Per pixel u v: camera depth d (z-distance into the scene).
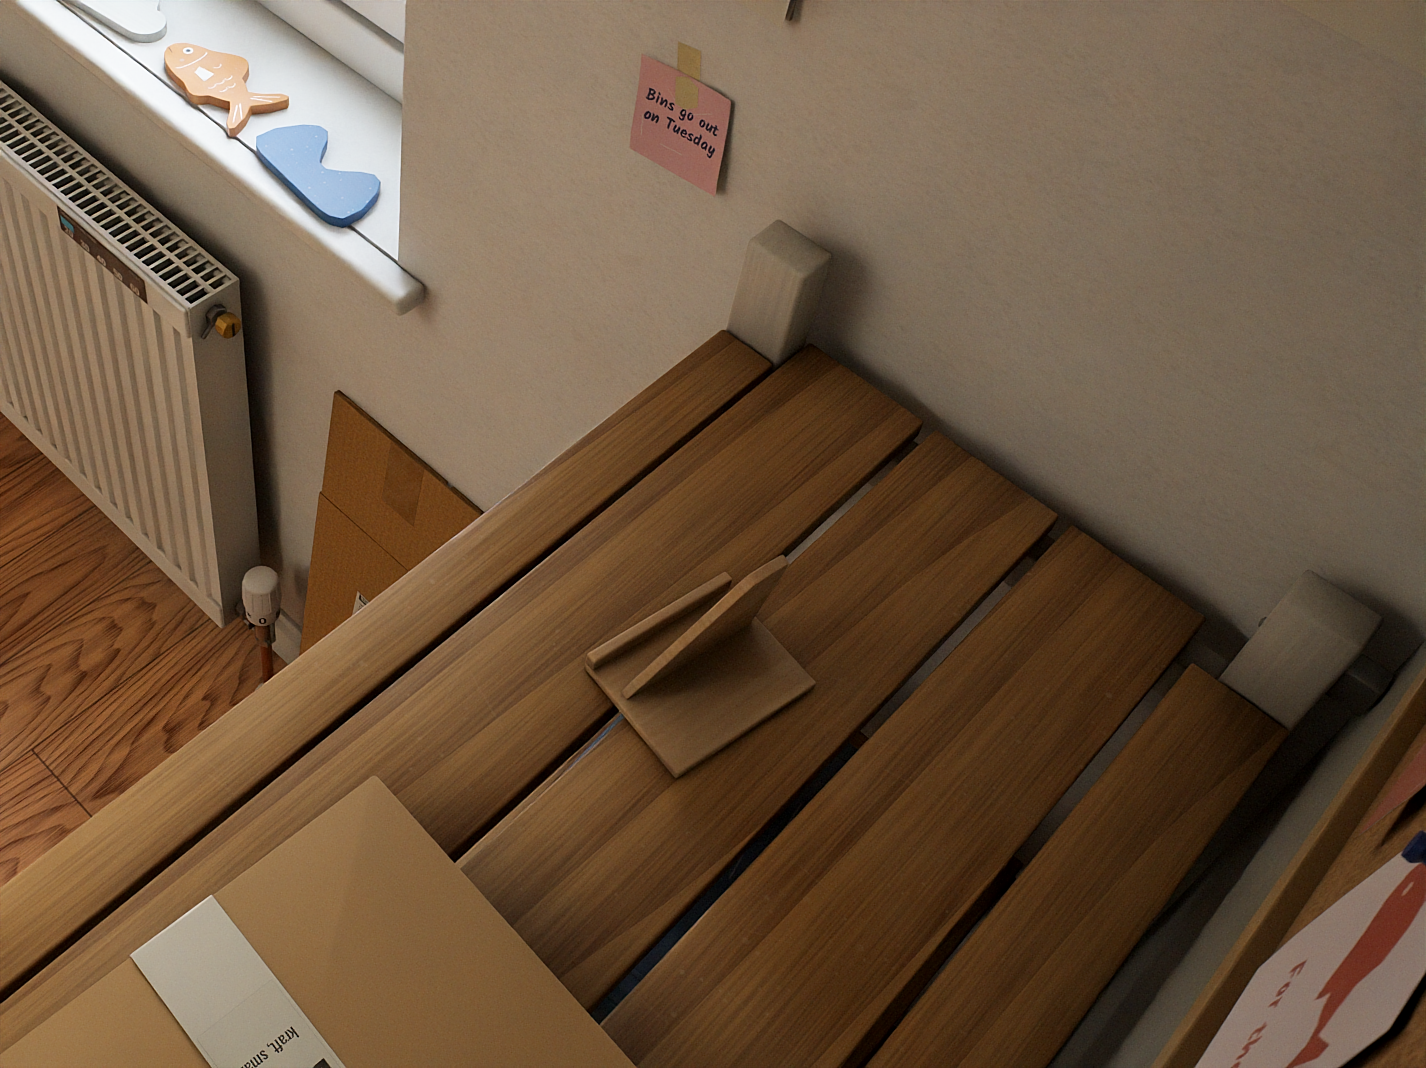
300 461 1.826
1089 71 0.827
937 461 0.992
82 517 2.314
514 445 1.456
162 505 1.949
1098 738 0.870
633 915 0.786
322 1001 0.713
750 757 0.848
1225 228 0.818
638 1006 0.757
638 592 0.912
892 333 1.030
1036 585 0.935
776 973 0.772
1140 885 0.815
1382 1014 0.306
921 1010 0.765
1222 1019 0.478
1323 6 0.721
